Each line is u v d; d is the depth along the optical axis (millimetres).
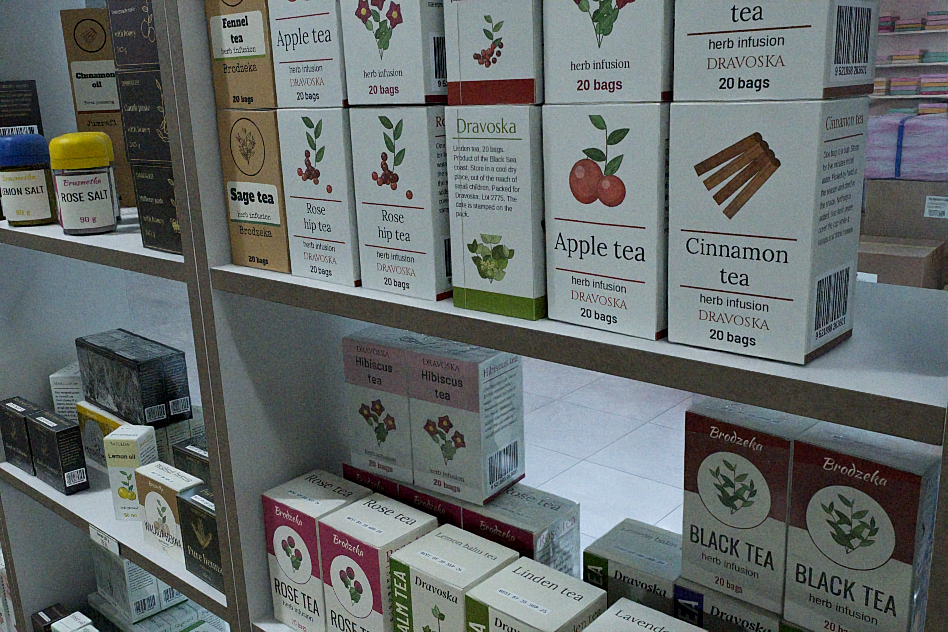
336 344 838
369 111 584
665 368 456
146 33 729
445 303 575
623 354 471
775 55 403
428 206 565
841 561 532
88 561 1298
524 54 491
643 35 444
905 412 381
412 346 756
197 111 696
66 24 1067
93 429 1127
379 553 681
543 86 498
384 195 592
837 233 432
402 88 557
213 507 845
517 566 647
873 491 509
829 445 525
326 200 630
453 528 706
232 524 788
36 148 978
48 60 1157
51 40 1157
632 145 459
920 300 536
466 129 526
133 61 753
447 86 531
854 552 525
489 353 728
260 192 684
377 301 594
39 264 1185
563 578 629
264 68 648
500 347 529
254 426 780
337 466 861
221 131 700
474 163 528
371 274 618
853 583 529
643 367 465
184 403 1061
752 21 406
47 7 1147
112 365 1057
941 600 387
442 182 567
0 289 1152
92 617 1287
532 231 511
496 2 495
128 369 1027
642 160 457
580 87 476
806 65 395
